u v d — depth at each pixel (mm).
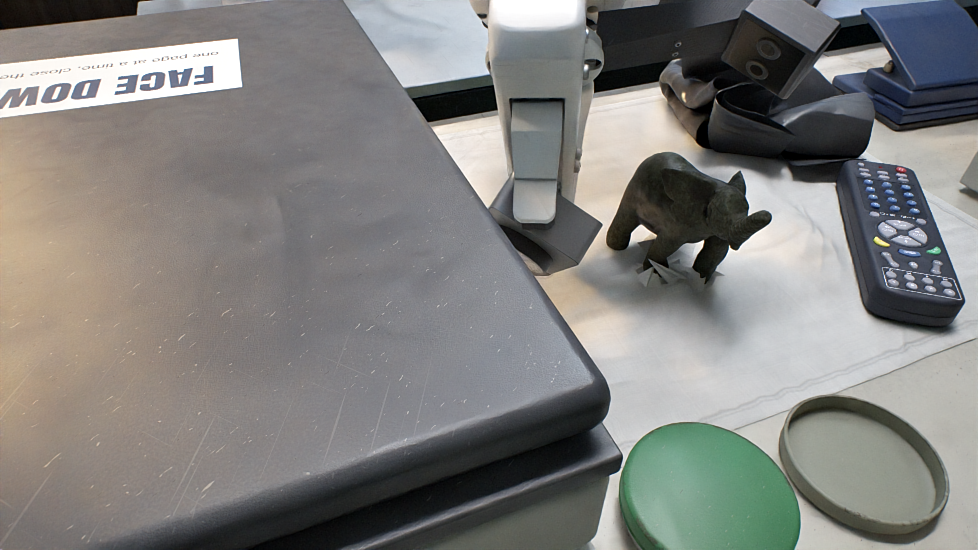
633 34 318
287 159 187
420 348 129
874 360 363
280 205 168
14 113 209
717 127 523
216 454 110
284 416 116
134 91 222
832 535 285
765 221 314
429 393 120
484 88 743
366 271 148
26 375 124
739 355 366
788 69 313
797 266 426
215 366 125
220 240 157
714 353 367
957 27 591
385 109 212
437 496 121
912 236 415
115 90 223
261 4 295
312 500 106
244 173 181
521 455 127
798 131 509
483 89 743
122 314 137
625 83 813
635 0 417
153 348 129
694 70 563
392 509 119
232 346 129
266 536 107
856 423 329
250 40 260
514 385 122
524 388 121
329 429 114
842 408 335
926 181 511
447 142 559
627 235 431
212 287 143
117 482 106
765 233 454
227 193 173
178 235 158
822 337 377
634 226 419
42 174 180
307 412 117
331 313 137
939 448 319
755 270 425
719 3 315
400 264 150
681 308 396
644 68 810
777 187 502
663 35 316
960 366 361
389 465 110
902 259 398
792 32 299
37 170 182
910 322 382
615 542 282
